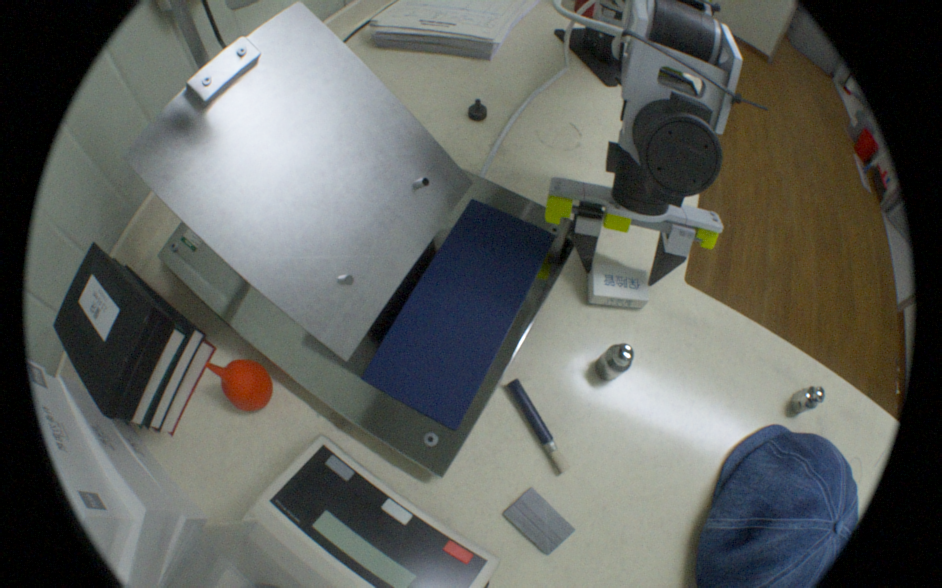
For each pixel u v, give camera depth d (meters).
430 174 0.355
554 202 0.339
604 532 0.323
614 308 0.410
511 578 0.308
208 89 0.216
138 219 0.412
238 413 0.365
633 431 0.361
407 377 0.349
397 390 0.345
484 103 0.528
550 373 0.384
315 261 0.298
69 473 0.166
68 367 0.335
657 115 0.214
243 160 0.255
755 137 1.793
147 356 0.284
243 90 0.245
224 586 0.235
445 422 0.334
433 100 0.531
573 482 0.344
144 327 0.272
